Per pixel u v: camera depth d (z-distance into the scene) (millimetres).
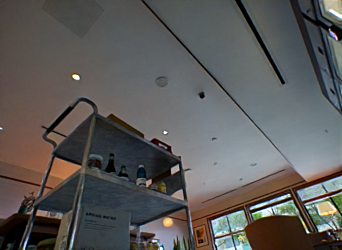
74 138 1228
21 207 2057
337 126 3901
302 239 2307
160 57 2878
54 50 2636
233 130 4370
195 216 8087
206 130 4267
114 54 2769
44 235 2477
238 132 4445
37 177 4640
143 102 3489
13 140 3874
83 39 2570
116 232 867
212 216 7584
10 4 2203
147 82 3181
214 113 3892
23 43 2528
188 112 3795
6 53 2600
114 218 896
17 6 2224
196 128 4181
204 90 3429
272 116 3448
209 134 4385
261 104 3191
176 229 7288
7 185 4127
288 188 6308
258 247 2450
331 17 1568
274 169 6095
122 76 3049
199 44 2317
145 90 3297
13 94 3083
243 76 2732
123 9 2358
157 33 2614
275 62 2610
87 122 1110
